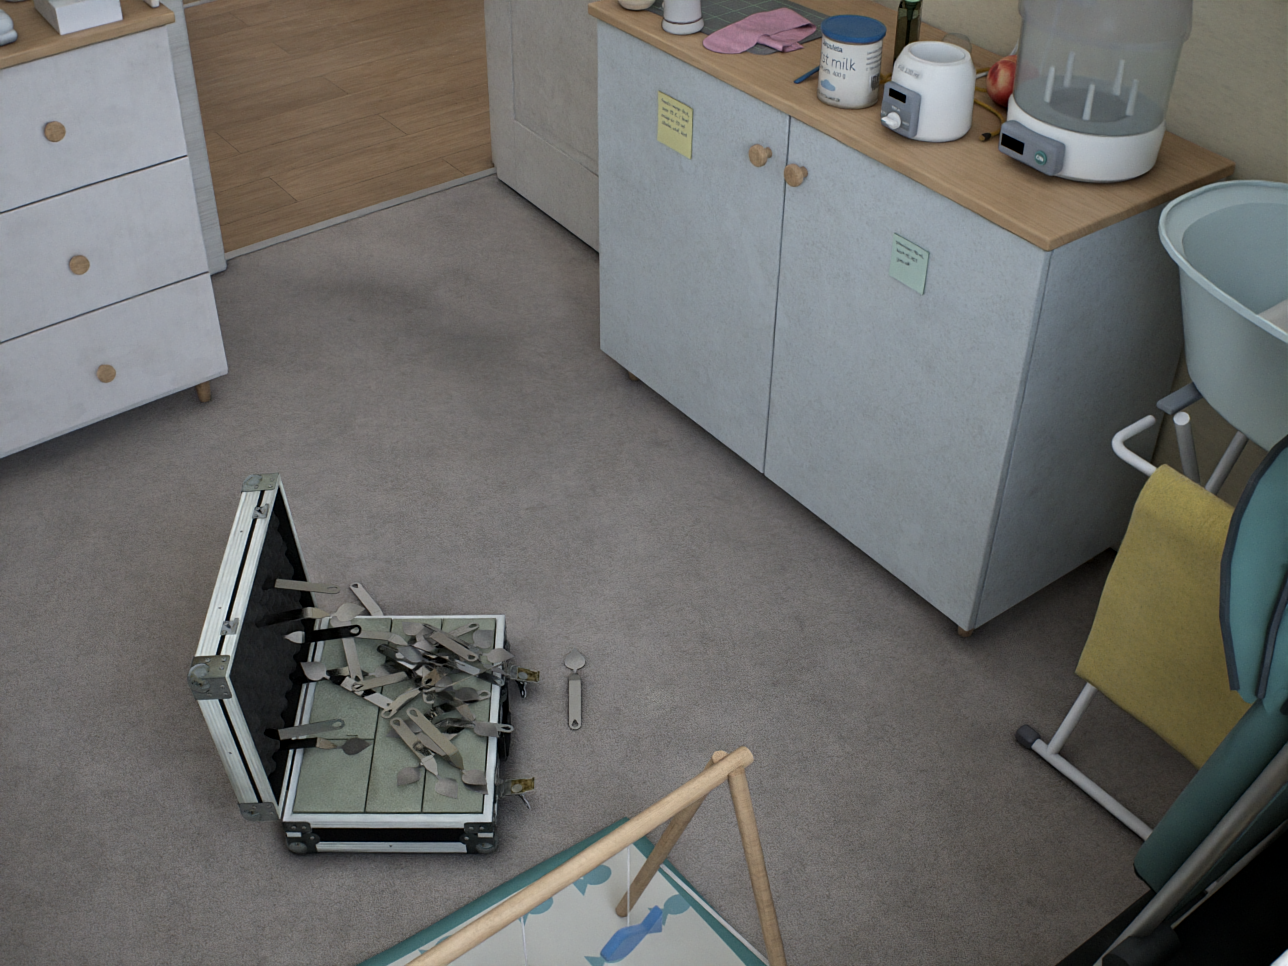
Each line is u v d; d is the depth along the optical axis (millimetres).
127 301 2841
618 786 2322
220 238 3527
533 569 2727
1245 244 2016
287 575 2410
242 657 2106
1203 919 1468
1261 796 1218
